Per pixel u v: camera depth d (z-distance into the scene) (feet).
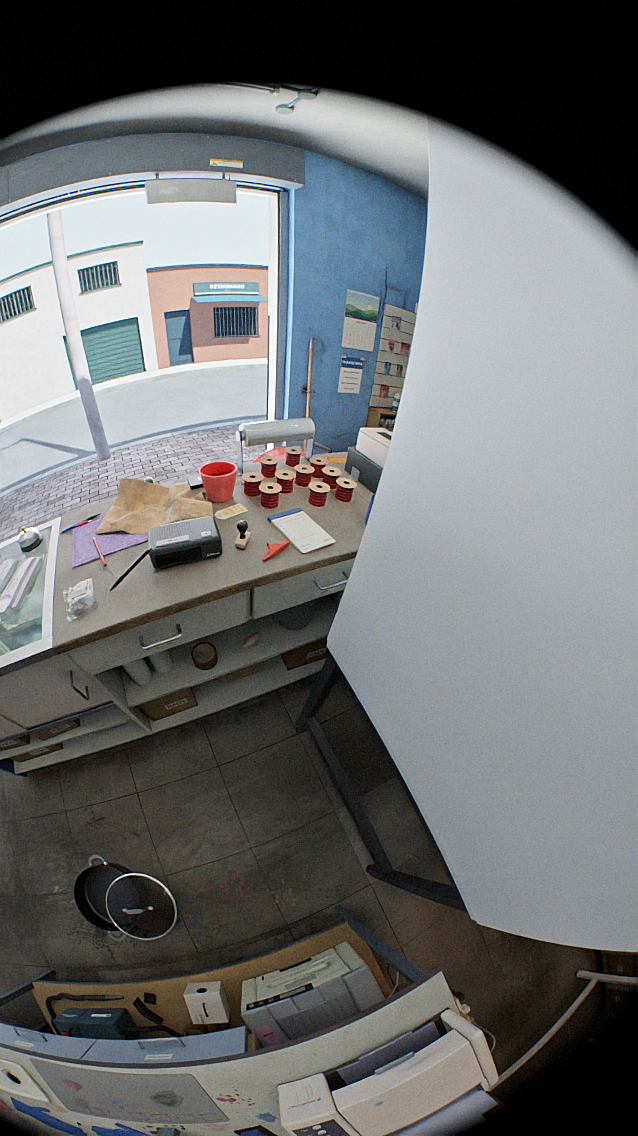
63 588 2.211
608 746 0.457
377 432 2.607
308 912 2.955
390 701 1.804
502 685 0.936
